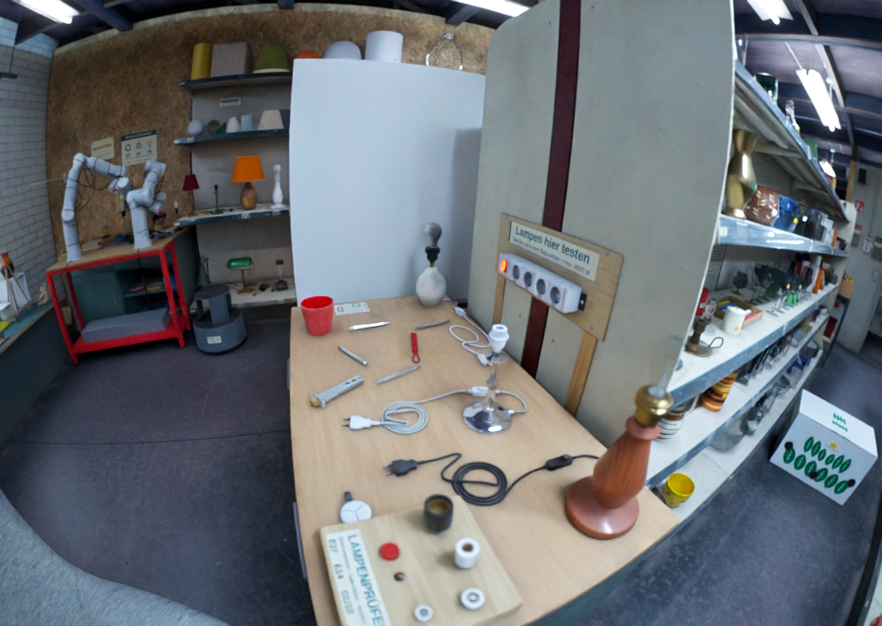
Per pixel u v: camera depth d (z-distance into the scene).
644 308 0.602
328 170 1.155
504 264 0.957
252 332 2.525
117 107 1.855
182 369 1.926
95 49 1.443
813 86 1.397
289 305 2.801
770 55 1.952
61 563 0.250
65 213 1.338
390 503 0.508
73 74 1.410
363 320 1.125
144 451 1.225
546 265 0.861
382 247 1.350
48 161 1.594
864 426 1.044
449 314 1.219
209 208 2.633
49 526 0.574
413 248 1.402
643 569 0.997
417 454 0.619
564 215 0.784
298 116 1.034
